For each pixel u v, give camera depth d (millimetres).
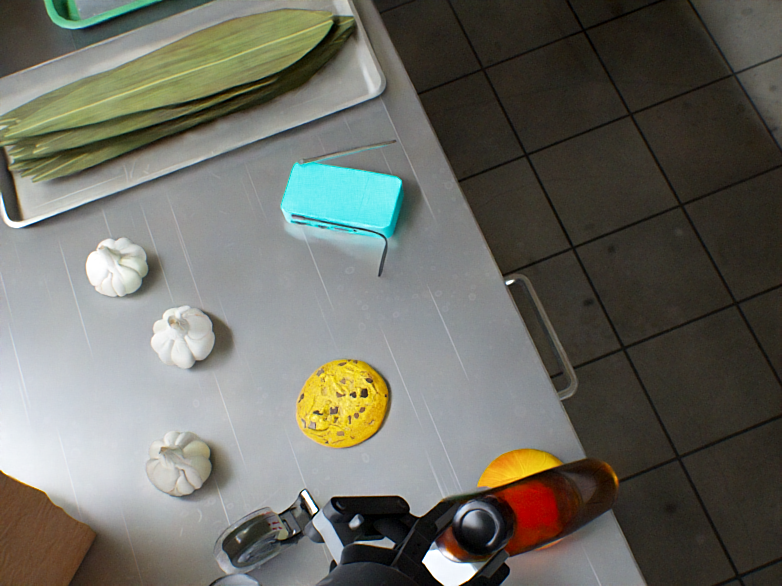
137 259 1243
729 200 2137
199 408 1200
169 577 1135
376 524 686
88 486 1180
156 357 1228
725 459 1953
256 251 1264
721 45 2267
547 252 2134
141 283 1253
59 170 1311
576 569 1098
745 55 2252
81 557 1142
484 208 2183
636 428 1989
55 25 1413
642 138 2205
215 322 1236
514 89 2277
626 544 1103
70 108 1310
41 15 1421
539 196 2181
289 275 1249
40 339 1250
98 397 1217
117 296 1261
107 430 1202
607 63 2278
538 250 2138
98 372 1228
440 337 1203
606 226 2142
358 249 1252
